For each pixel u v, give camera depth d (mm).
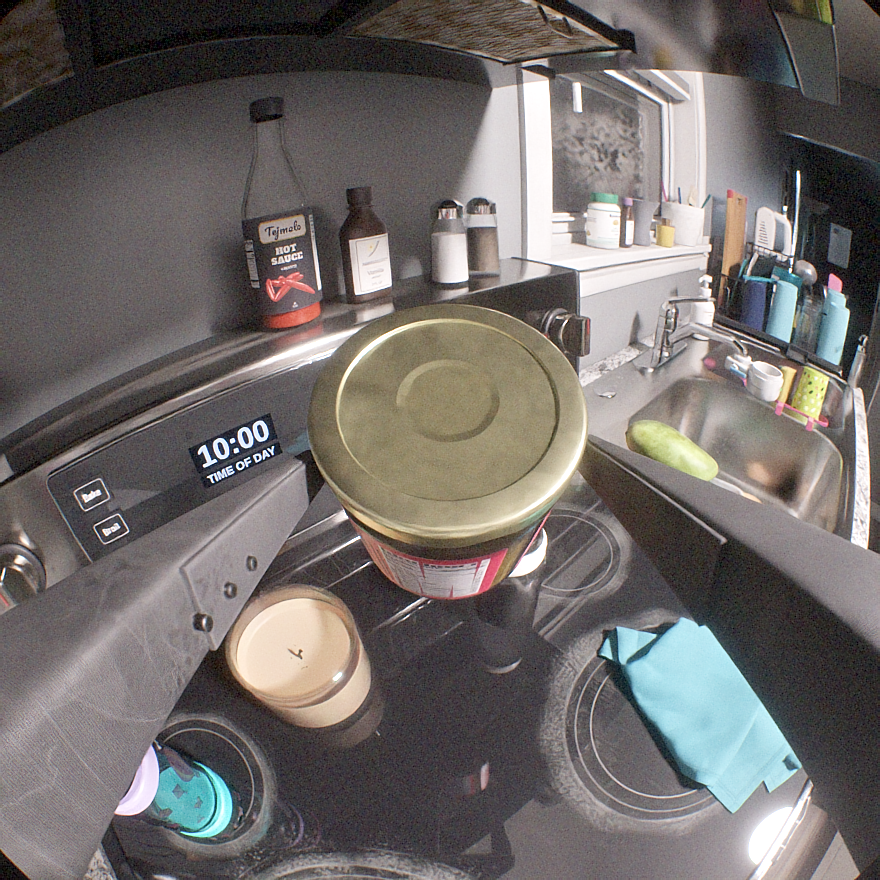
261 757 252
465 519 89
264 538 74
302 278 294
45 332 234
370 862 180
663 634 320
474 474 96
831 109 1078
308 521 339
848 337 2383
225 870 149
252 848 175
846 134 1099
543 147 487
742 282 1023
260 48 189
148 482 239
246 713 286
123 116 195
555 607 381
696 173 866
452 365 113
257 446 288
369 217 328
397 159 392
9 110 76
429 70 322
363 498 92
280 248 272
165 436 240
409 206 430
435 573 119
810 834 363
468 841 198
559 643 347
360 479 94
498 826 207
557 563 427
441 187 443
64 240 215
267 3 129
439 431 102
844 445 541
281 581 402
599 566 418
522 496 92
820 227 5074
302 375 294
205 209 296
